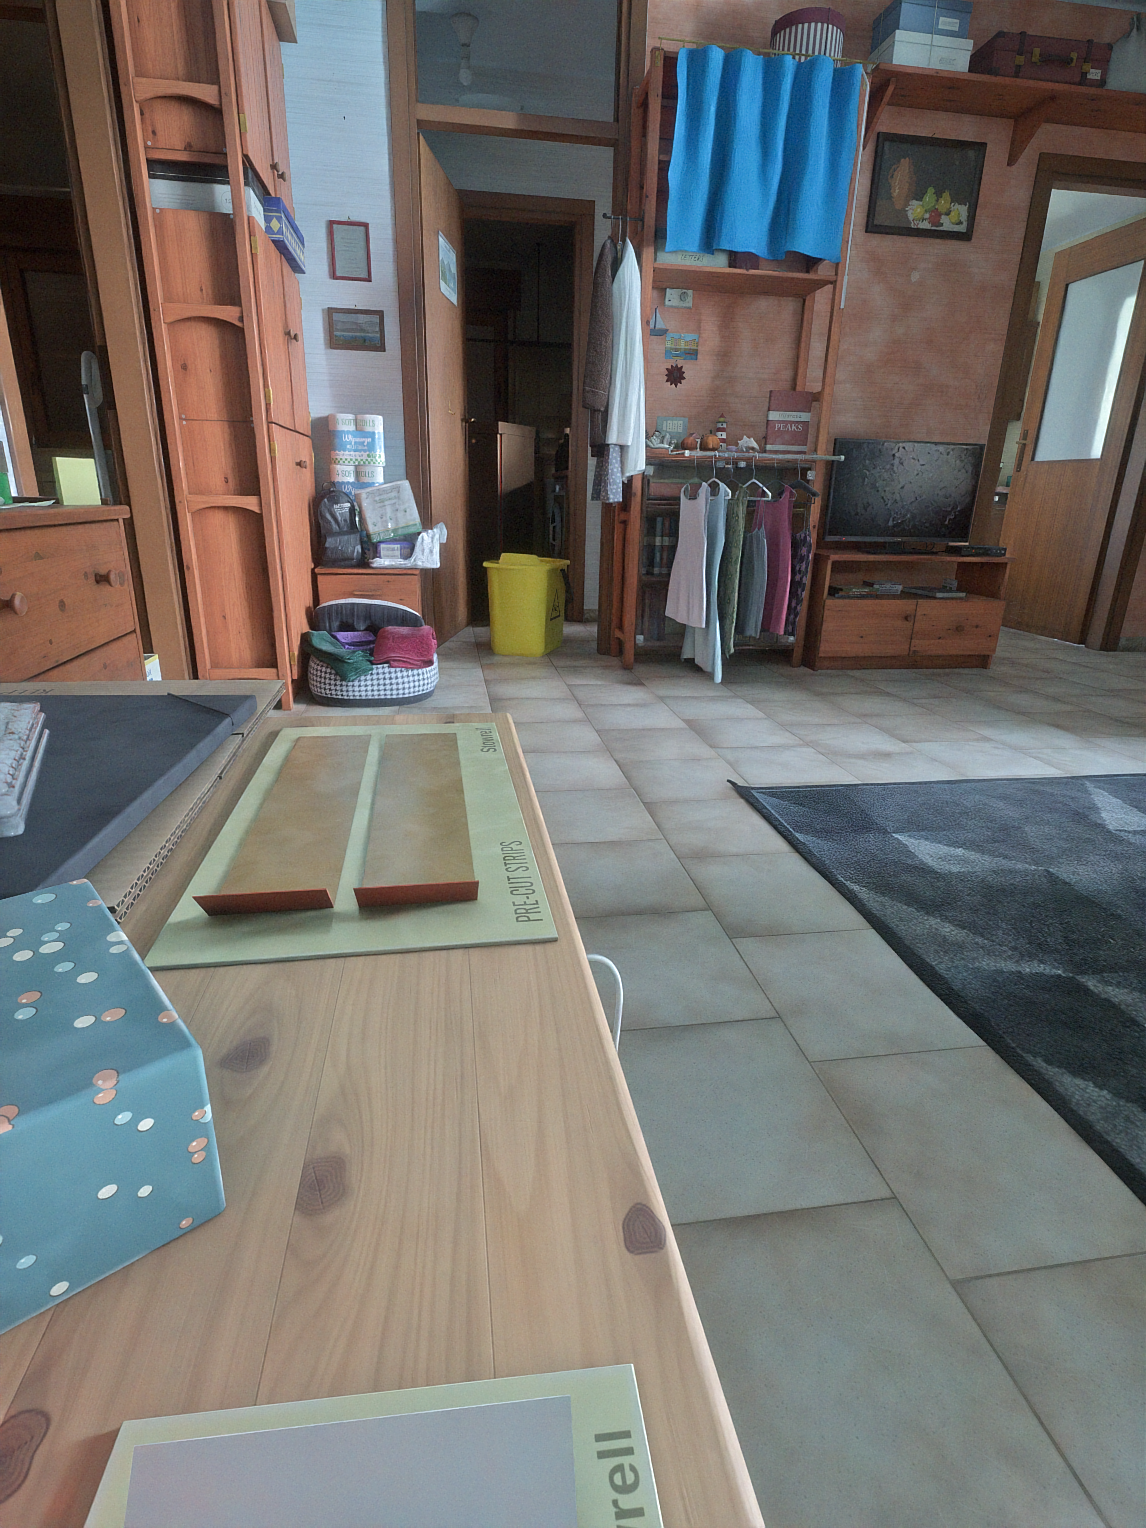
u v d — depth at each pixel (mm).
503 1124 216
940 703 3110
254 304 2394
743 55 2809
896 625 3592
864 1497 630
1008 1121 1016
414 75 3014
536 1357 158
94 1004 185
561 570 3800
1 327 1576
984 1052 1143
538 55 3809
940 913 1516
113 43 2182
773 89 2876
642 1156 208
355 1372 155
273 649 2750
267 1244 180
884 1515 619
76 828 342
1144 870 1716
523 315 7416
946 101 3247
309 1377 154
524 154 4031
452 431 3969
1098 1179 932
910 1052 1140
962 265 3546
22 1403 148
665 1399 151
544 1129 215
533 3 3404
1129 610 4250
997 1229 865
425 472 3476
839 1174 930
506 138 3997
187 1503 124
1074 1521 618
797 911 1519
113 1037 174
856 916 1507
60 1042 172
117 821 354
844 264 3159
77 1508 133
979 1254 835
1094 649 4331
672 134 3196
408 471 3451
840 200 3005
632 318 2857
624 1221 188
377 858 363
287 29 2746
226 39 2162
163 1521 122
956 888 1615
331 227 3118
